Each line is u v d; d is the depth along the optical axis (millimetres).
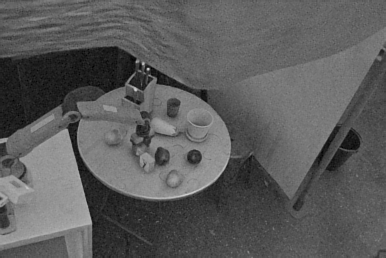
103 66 3738
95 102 1877
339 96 2444
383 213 3178
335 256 2869
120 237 2701
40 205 1990
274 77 2829
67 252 2315
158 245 2708
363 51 2225
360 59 2256
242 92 3144
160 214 2859
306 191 2897
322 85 2498
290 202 3096
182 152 2270
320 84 2506
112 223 2756
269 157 3136
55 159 2173
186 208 2923
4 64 3551
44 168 2127
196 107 2514
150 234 2750
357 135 3268
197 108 2316
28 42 822
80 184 2100
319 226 3007
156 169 2168
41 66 3609
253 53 1352
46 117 1830
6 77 3456
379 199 3261
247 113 3185
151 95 2320
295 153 2890
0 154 1830
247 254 2770
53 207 1994
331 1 1377
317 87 2531
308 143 2760
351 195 3241
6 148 1848
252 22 1228
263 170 3260
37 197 2014
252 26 1242
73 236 2490
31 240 1901
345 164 3444
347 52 2293
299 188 3202
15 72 3511
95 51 3853
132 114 1959
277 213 3020
